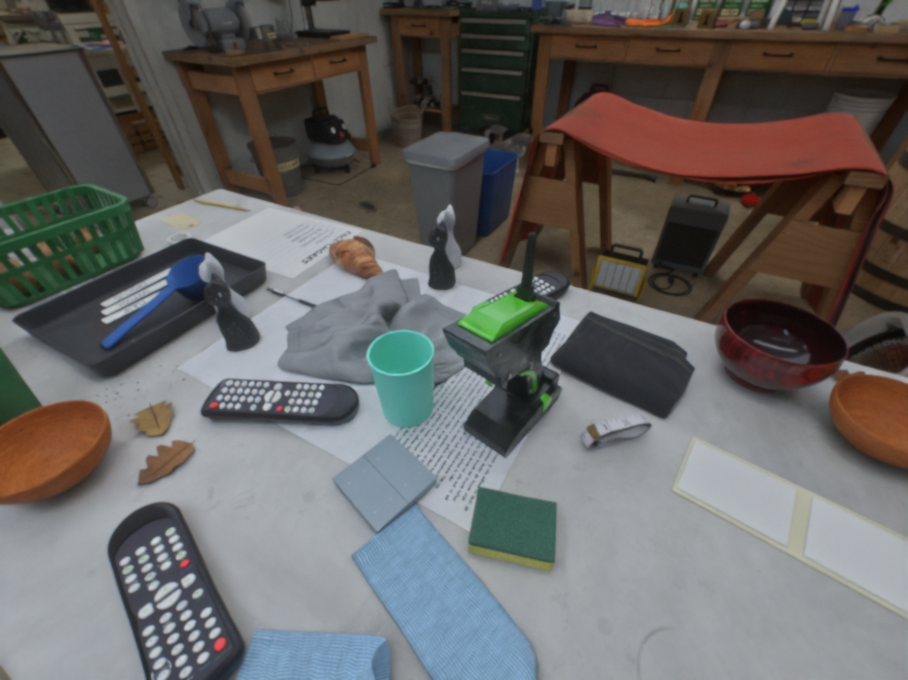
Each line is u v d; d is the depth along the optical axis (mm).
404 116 3922
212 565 389
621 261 1747
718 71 2535
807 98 2902
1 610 364
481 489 416
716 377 562
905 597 363
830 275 1422
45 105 2199
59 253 707
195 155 2674
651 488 442
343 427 505
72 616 360
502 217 2534
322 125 3014
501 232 2487
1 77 2055
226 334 590
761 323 578
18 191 3032
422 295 681
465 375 569
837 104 2596
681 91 3217
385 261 802
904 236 1716
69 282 738
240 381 538
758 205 1858
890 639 342
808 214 1364
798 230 1393
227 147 2846
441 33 3502
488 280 749
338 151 3118
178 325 627
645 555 391
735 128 1770
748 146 1591
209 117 2620
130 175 2621
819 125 1567
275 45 2348
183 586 357
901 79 2650
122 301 701
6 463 443
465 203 2056
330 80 3401
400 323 622
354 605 362
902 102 2666
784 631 346
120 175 2576
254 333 611
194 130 2633
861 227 1318
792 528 408
